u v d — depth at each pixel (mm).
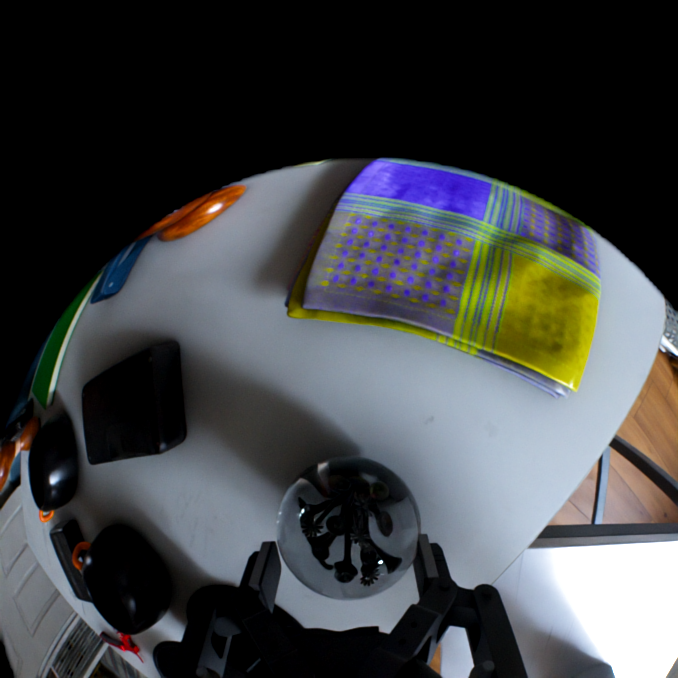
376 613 273
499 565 232
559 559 280
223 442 218
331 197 109
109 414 182
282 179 84
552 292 119
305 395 194
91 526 293
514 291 125
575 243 84
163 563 292
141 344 180
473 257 121
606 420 164
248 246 137
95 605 266
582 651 334
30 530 365
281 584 274
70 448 220
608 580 281
